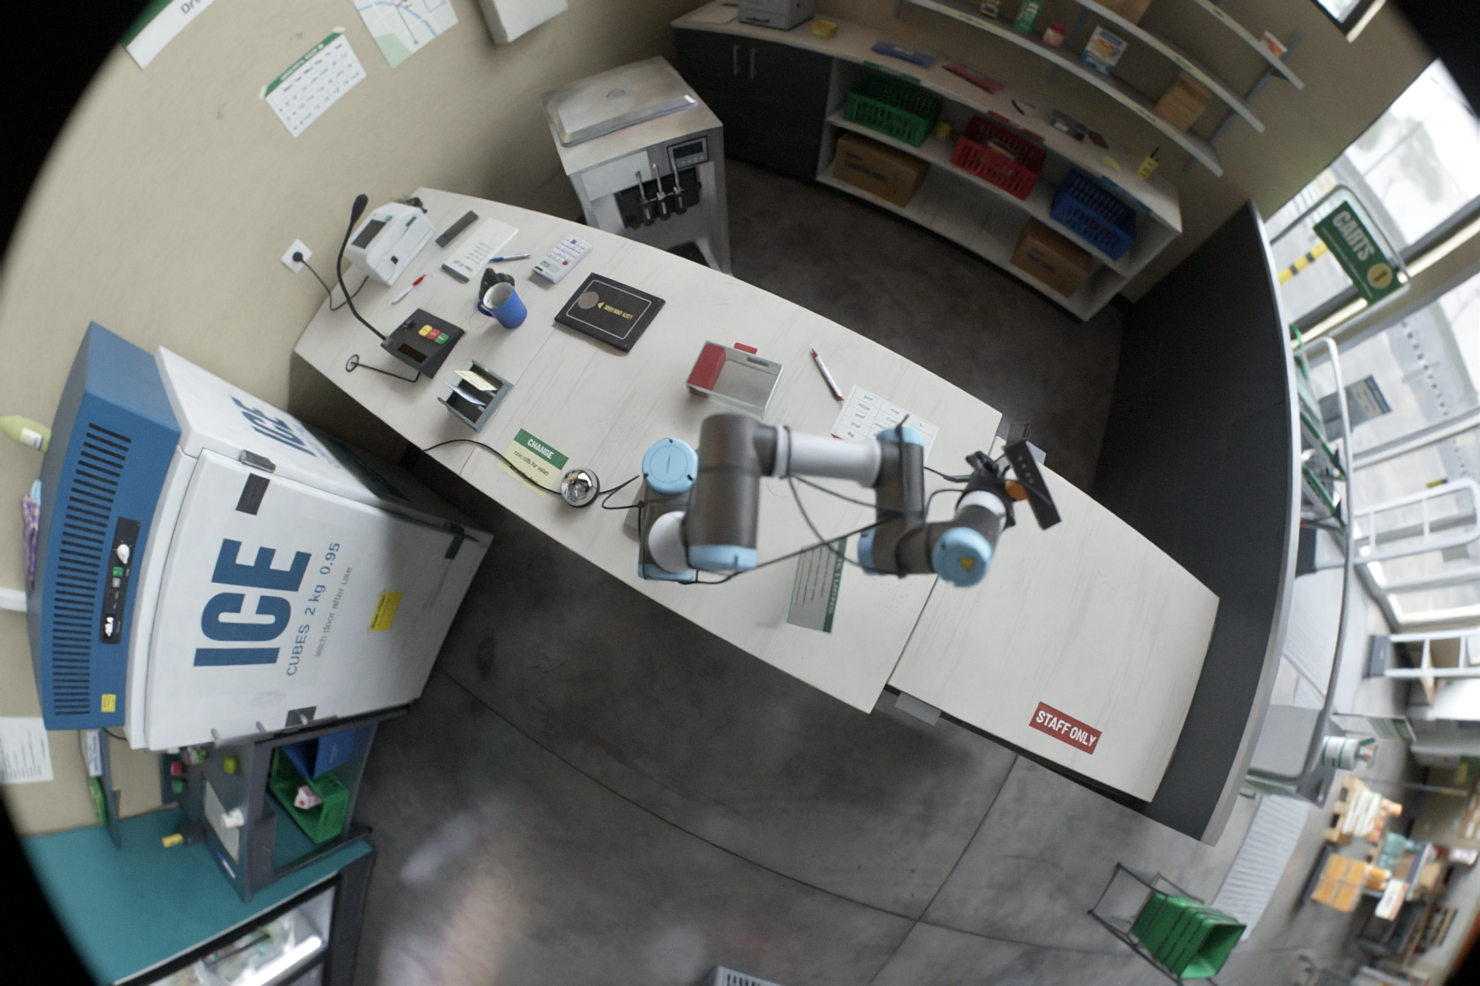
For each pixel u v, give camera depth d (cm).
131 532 31.4
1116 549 92.3
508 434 91.5
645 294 97.0
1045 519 53.4
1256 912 145.2
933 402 96.2
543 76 117.5
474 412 91.3
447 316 96.6
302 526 73.3
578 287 98.6
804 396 95.1
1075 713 85.4
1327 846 145.3
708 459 48.8
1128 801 89.5
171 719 38.9
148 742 31.4
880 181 194.9
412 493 136.9
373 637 111.0
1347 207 58.6
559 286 98.5
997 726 84.7
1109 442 188.1
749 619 86.9
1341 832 140.7
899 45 132.2
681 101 106.8
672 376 94.9
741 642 86.1
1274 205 94.3
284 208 65.6
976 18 96.4
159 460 36.0
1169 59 76.1
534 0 80.0
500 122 118.4
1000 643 87.7
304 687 84.8
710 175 131.0
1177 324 154.1
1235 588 87.2
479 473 89.8
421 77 76.5
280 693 75.6
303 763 114.7
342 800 128.5
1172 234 125.3
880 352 97.8
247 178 47.6
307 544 76.3
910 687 85.7
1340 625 85.0
